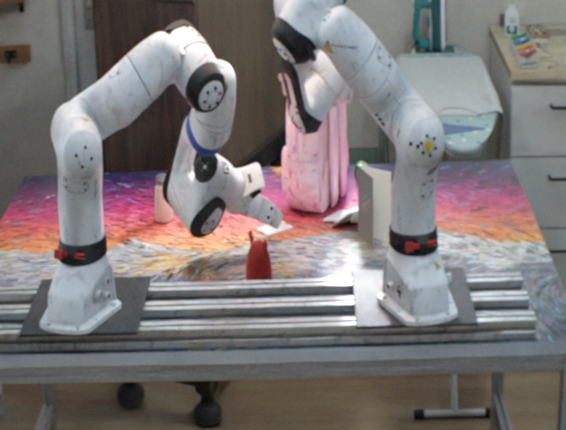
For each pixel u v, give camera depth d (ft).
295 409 15.457
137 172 13.589
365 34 9.356
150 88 9.876
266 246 10.655
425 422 14.931
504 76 15.902
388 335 9.773
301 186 12.054
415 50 17.062
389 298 9.985
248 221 12.164
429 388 15.623
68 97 18.240
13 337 10.106
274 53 15.778
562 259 15.852
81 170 9.680
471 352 9.693
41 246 12.005
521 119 15.429
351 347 9.790
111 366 10.044
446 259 11.068
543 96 15.313
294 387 15.931
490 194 12.329
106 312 10.156
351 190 12.680
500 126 14.555
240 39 14.894
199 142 10.594
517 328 9.665
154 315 10.296
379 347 9.762
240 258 11.420
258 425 15.199
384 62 9.407
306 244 11.584
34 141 18.533
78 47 18.073
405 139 9.392
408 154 9.398
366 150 17.727
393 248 9.881
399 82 9.608
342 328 9.793
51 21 18.008
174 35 10.155
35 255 11.827
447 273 9.853
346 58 9.353
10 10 18.035
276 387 15.967
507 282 10.259
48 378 10.165
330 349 9.808
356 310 9.931
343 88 10.835
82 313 9.968
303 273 11.040
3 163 18.685
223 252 11.565
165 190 11.241
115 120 9.961
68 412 15.807
